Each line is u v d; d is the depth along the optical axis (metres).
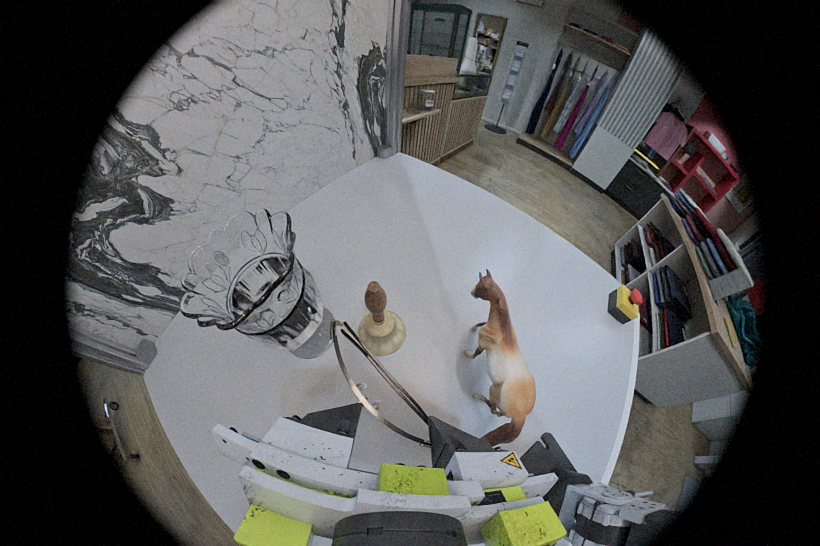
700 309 0.624
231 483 0.182
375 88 0.421
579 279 0.449
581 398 0.308
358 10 0.214
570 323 0.386
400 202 0.508
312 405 0.276
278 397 0.273
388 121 0.532
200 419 0.221
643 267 1.310
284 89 0.260
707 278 0.517
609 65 1.162
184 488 0.463
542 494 0.085
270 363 0.297
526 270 0.441
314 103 0.333
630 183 1.997
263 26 0.137
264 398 0.267
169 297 0.273
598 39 0.979
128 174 0.116
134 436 0.475
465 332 0.360
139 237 0.176
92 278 0.105
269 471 0.057
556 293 0.420
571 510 0.148
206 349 0.284
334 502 0.053
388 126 0.547
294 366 0.301
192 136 0.182
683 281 0.818
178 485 0.456
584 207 2.045
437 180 0.574
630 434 0.848
